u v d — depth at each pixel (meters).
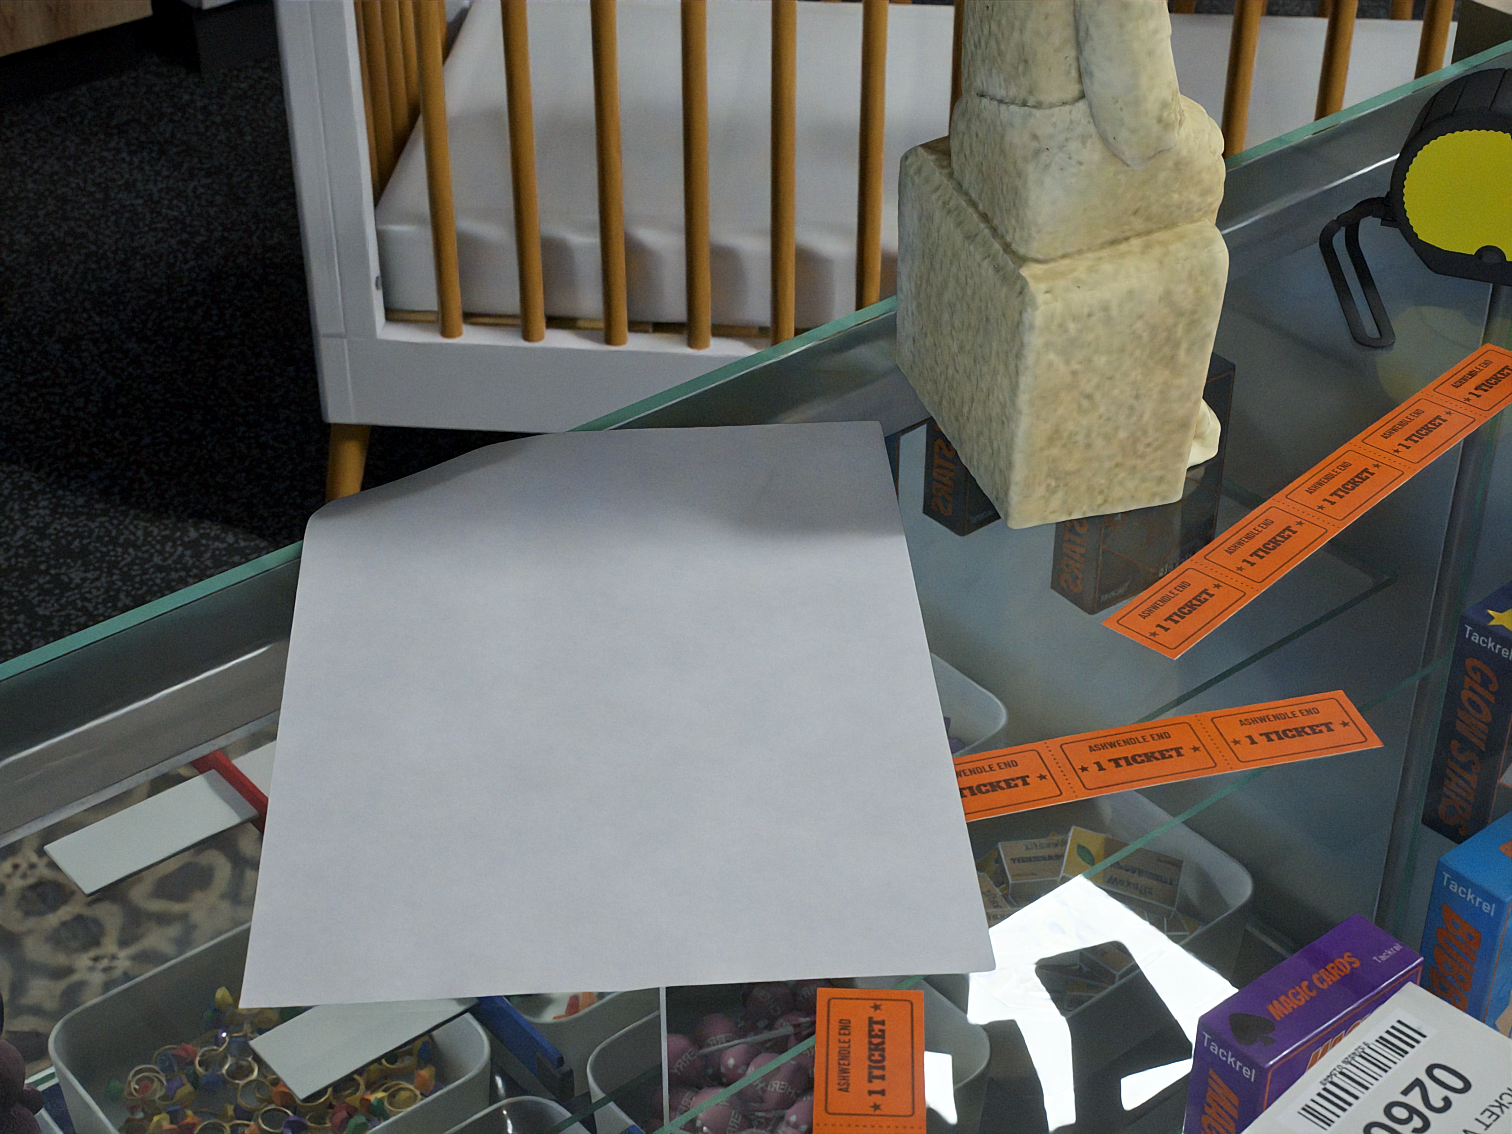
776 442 0.942
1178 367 0.872
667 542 0.887
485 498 0.910
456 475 0.924
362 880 0.743
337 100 2.249
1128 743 0.794
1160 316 0.856
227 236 3.128
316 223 2.321
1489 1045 0.689
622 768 0.785
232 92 3.475
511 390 2.403
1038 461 0.879
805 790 0.776
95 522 2.610
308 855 0.752
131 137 3.358
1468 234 1.031
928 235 0.925
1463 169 1.017
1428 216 1.033
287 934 0.724
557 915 0.730
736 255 2.351
